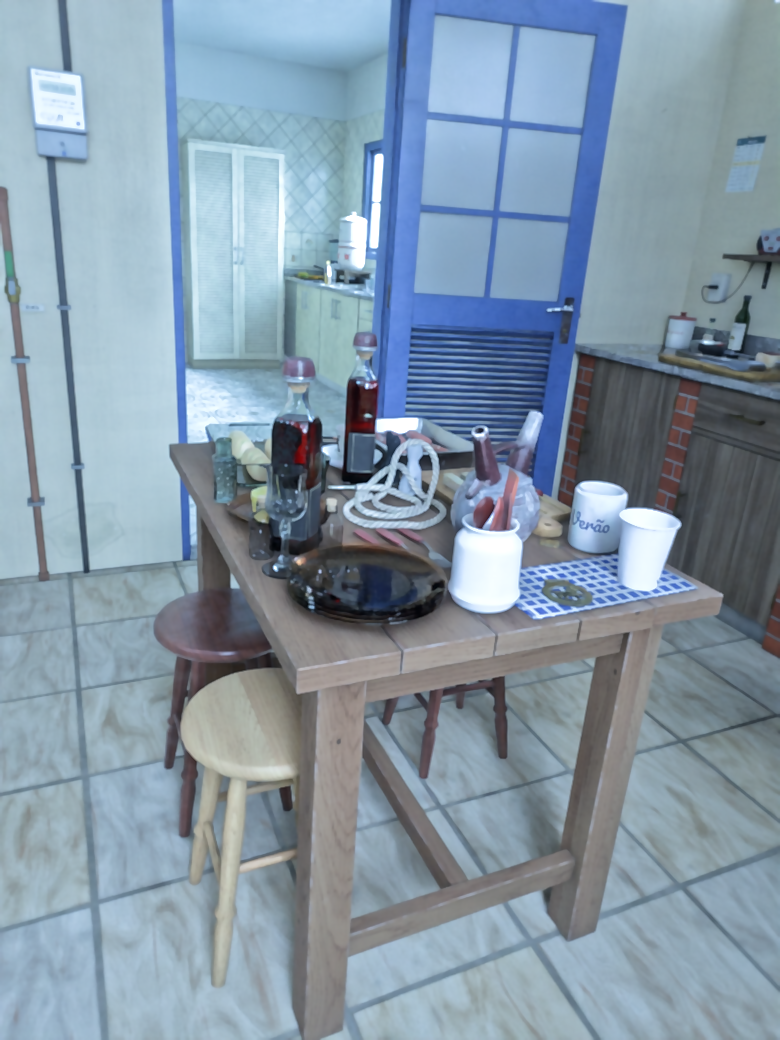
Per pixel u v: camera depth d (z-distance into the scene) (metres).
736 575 2.638
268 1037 1.213
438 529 1.330
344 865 1.094
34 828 1.591
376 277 2.989
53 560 2.723
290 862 1.554
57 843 1.557
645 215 3.253
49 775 1.745
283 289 7.421
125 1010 1.238
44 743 1.850
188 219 6.580
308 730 1.021
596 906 1.410
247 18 5.497
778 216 3.028
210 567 1.759
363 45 5.996
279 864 1.543
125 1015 1.230
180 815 1.578
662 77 3.053
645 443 2.992
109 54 2.262
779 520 2.461
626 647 1.189
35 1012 1.225
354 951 1.200
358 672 0.904
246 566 1.126
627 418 3.075
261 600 1.024
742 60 3.123
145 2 2.254
